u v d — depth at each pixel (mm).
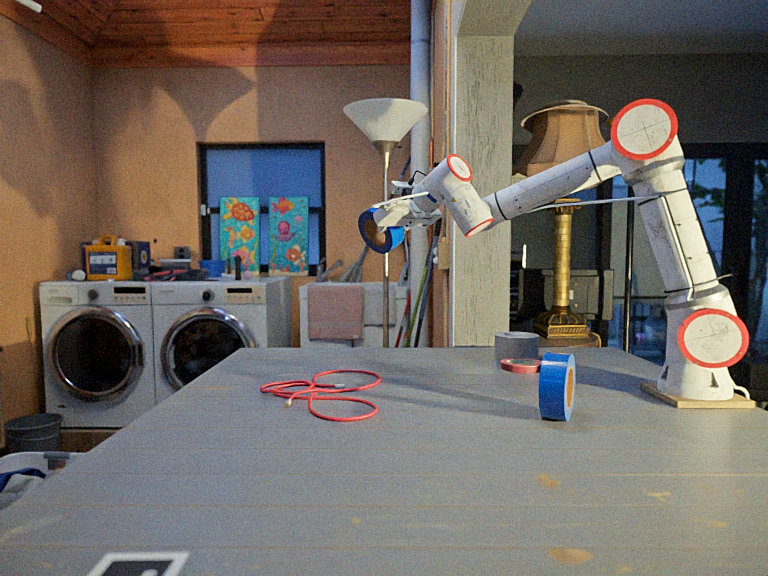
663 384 1196
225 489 749
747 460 846
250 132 3920
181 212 3981
